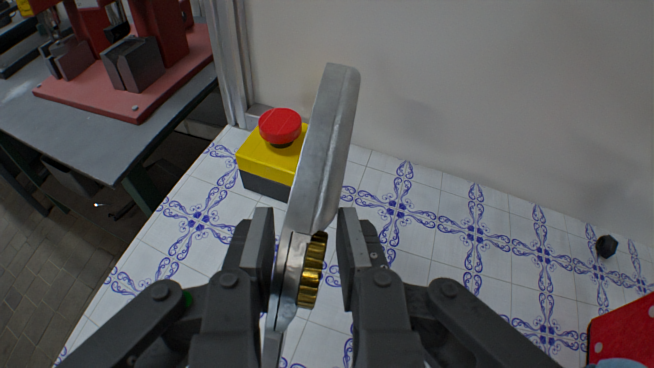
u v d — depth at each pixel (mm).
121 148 385
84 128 410
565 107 215
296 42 271
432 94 264
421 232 278
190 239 253
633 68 159
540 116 233
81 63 497
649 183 219
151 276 224
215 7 239
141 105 428
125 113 413
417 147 320
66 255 997
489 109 251
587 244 277
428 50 233
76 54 475
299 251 98
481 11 190
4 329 713
